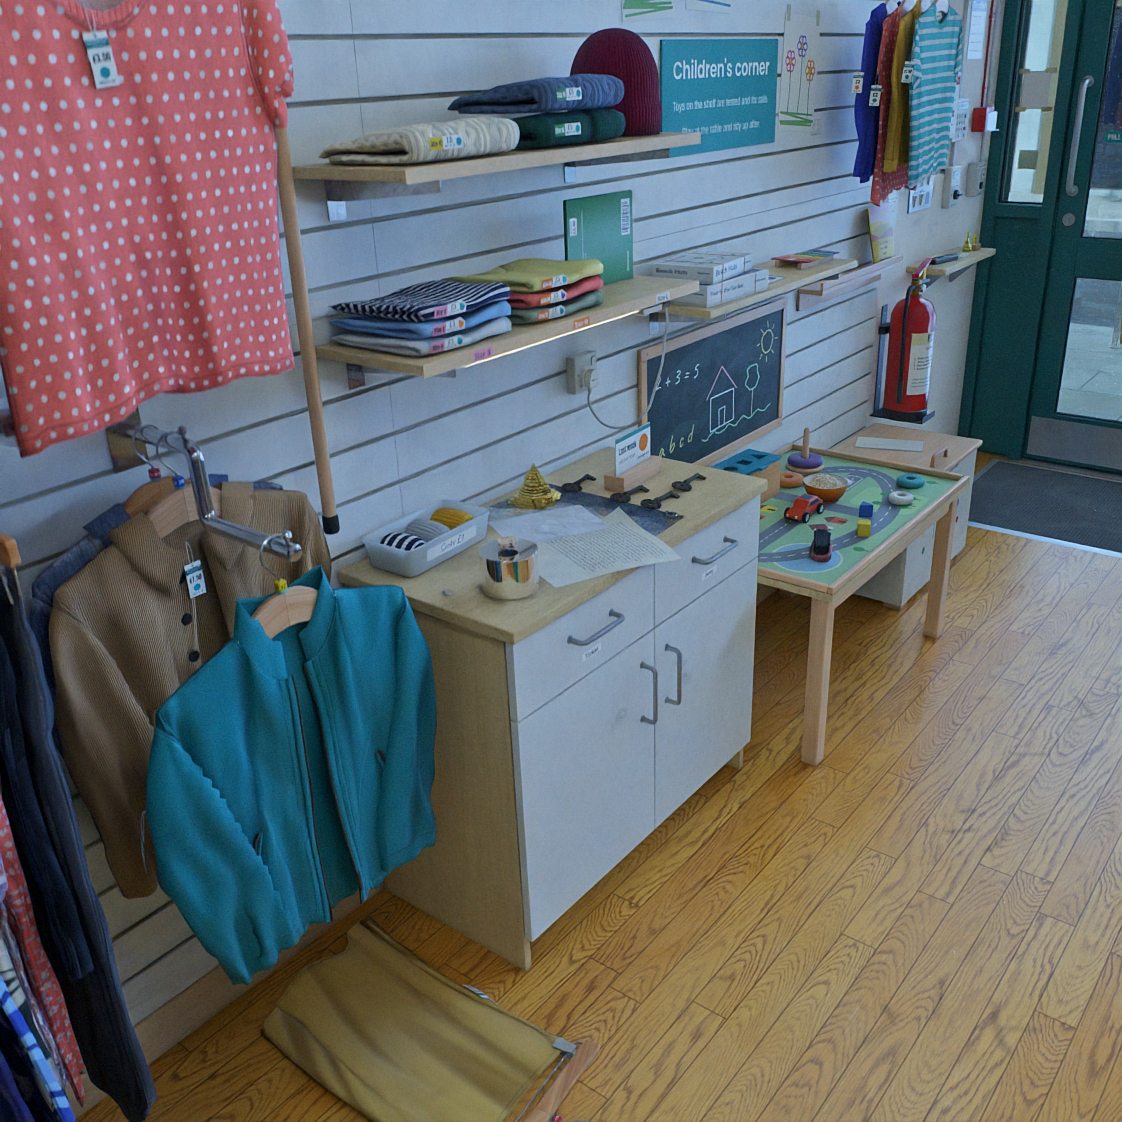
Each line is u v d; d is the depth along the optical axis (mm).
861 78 3069
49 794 1249
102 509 1667
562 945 2228
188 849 1487
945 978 2107
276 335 1417
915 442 3720
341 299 1938
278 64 1320
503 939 2176
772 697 3065
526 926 2113
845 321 3629
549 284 1989
